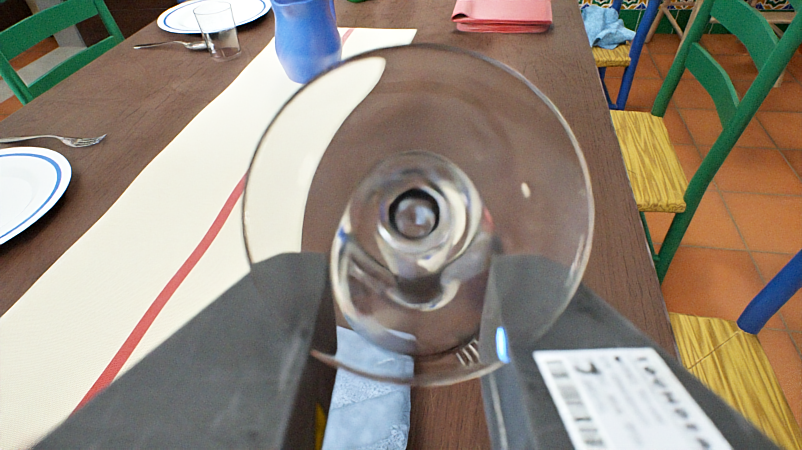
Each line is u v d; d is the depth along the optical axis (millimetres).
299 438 66
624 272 472
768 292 698
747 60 2424
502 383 76
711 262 1443
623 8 2686
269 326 76
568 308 80
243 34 1035
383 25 1023
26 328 465
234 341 73
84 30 3025
